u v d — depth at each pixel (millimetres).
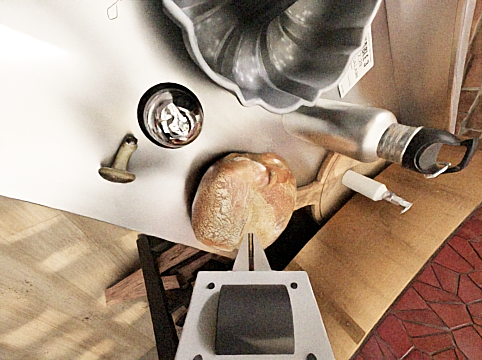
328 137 302
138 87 242
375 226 475
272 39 298
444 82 453
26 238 961
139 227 313
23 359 1189
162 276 1159
